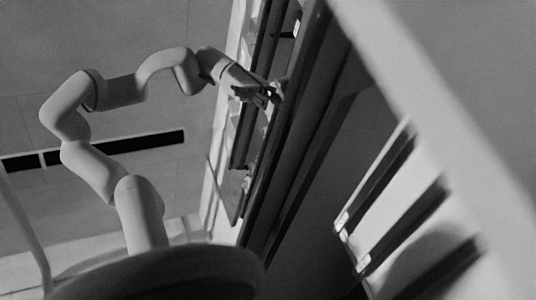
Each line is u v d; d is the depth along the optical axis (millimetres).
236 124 2784
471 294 719
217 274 614
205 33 3558
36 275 5209
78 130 1288
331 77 836
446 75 237
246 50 2407
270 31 2085
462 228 710
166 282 574
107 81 1319
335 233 1035
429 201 722
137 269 562
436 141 247
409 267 855
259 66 2252
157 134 4321
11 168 3949
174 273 575
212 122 4515
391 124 1062
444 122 237
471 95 231
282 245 1486
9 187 3724
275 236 1298
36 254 4723
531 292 208
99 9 3076
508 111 228
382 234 918
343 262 1912
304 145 1005
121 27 3252
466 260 673
